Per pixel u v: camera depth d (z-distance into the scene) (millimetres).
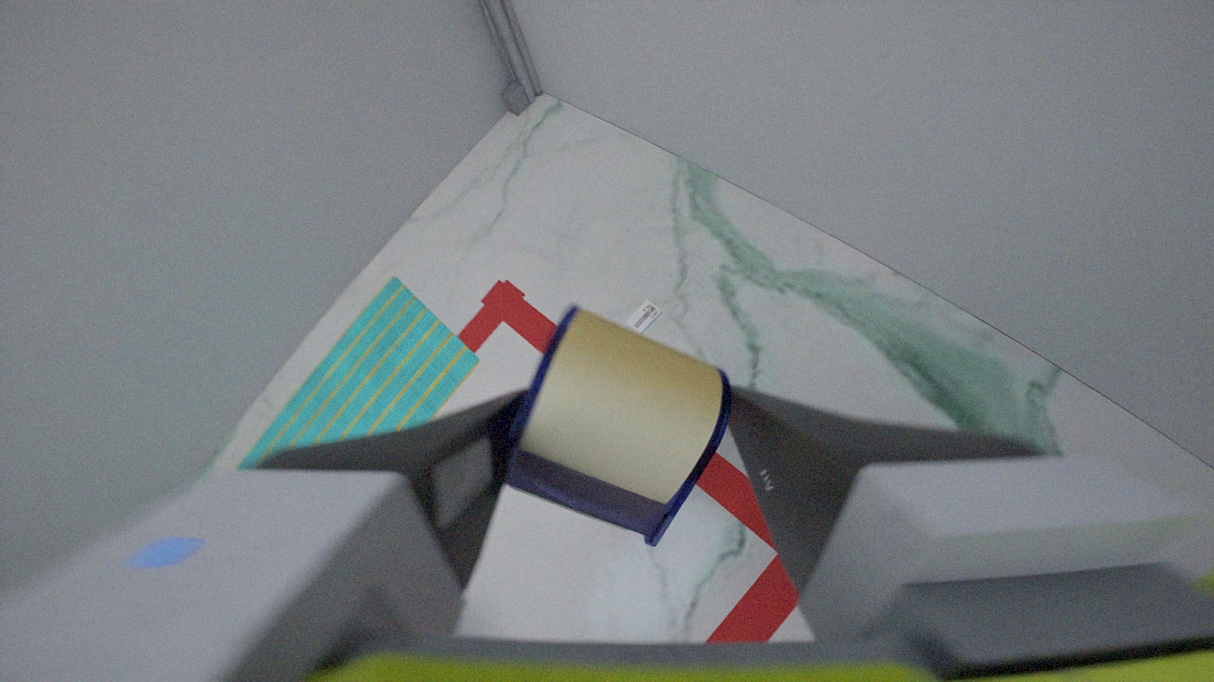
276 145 271
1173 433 208
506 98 400
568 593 277
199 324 305
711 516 269
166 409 323
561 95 404
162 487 365
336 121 294
